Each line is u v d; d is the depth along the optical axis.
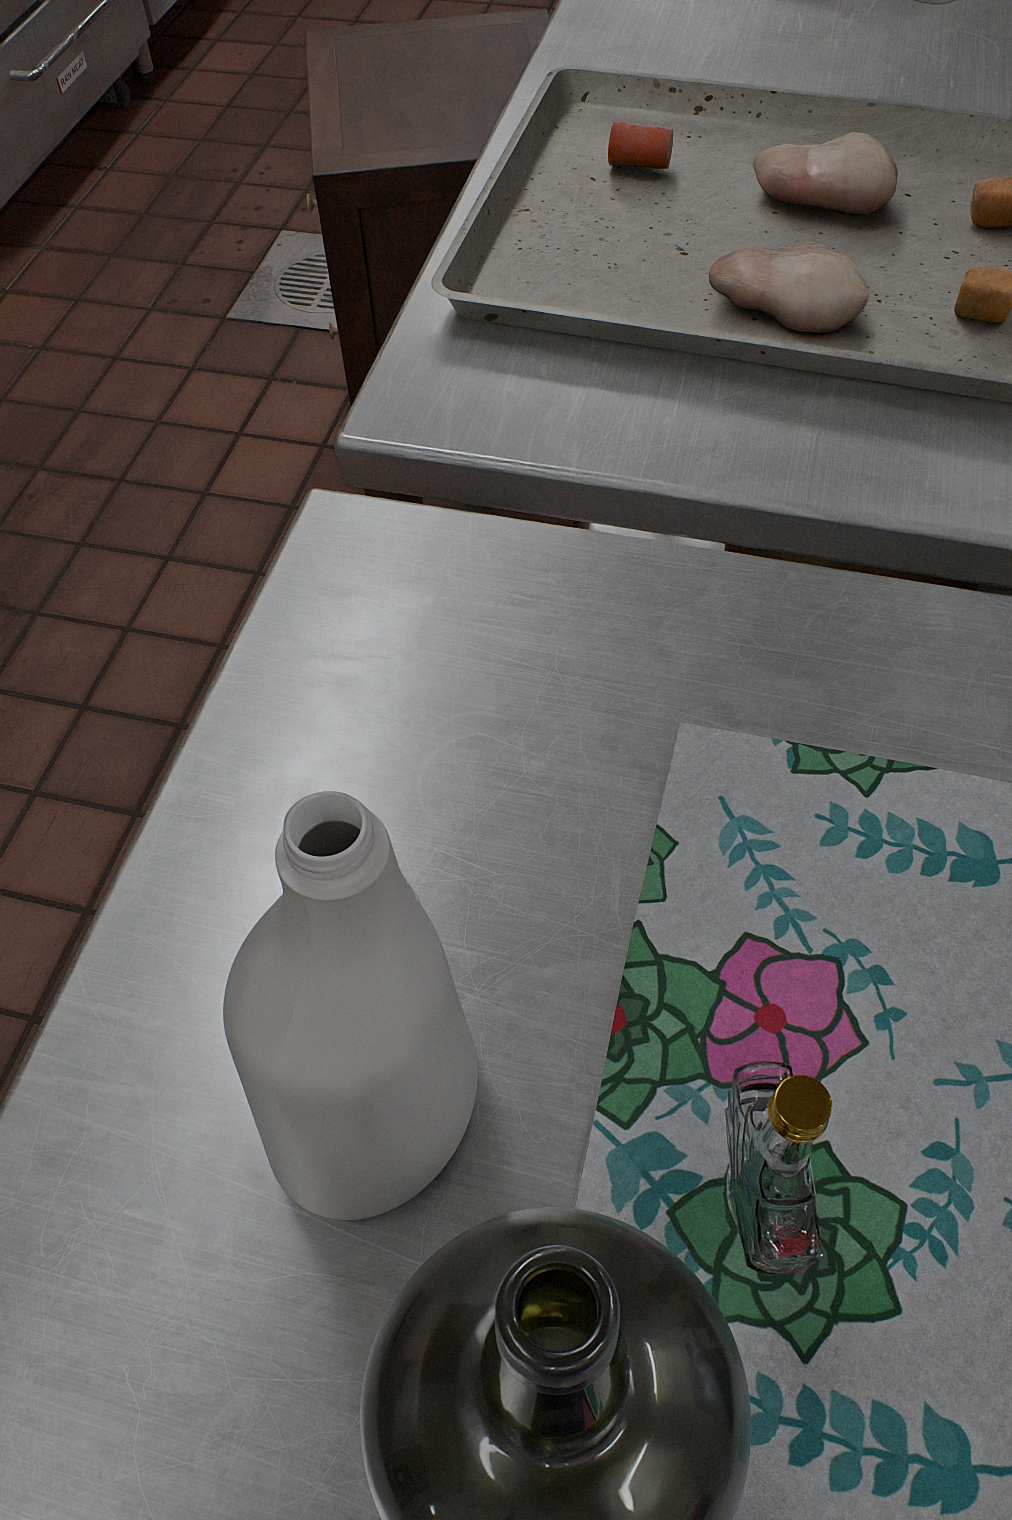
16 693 1.832
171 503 2.060
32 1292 0.481
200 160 2.701
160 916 0.578
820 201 0.887
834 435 0.761
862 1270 0.474
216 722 0.644
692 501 0.739
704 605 0.682
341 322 1.694
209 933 0.572
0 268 2.483
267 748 0.633
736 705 0.641
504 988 0.552
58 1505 0.438
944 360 0.798
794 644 0.664
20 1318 0.476
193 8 3.156
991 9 1.092
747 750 0.620
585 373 0.803
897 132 0.954
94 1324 0.474
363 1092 0.402
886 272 0.857
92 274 2.459
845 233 0.886
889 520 0.718
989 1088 0.515
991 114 0.933
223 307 2.379
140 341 2.323
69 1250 0.491
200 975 0.560
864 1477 0.433
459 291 0.848
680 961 0.553
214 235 2.526
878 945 0.555
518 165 0.928
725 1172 0.498
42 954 1.577
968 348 0.805
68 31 2.456
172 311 2.379
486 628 0.677
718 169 0.941
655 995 0.544
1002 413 0.769
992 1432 0.440
